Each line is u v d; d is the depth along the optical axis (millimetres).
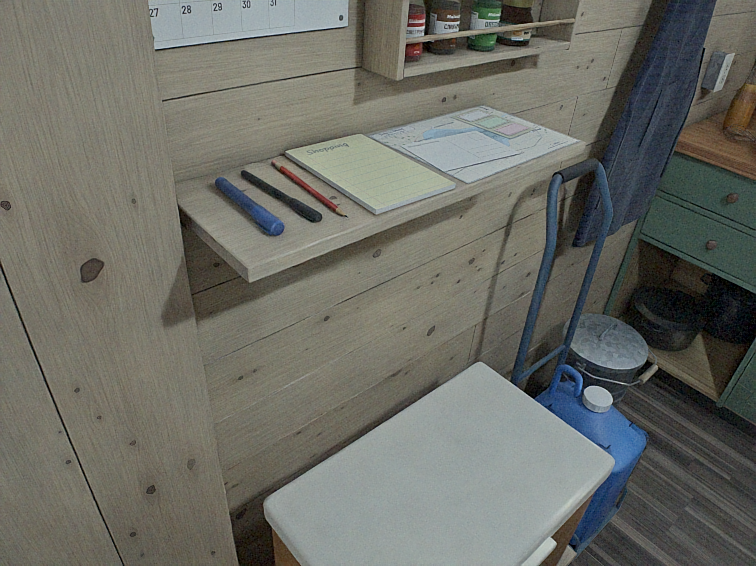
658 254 2150
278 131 748
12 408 568
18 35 420
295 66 717
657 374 2071
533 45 922
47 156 478
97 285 569
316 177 716
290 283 903
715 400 1871
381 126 870
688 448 1814
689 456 1787
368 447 1040
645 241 1960
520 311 1566
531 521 931
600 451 1059
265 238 588
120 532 766
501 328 1535
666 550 1512
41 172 481
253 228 603
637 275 2090
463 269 1246
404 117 894
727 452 1806
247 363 925
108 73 479
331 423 1188
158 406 704
